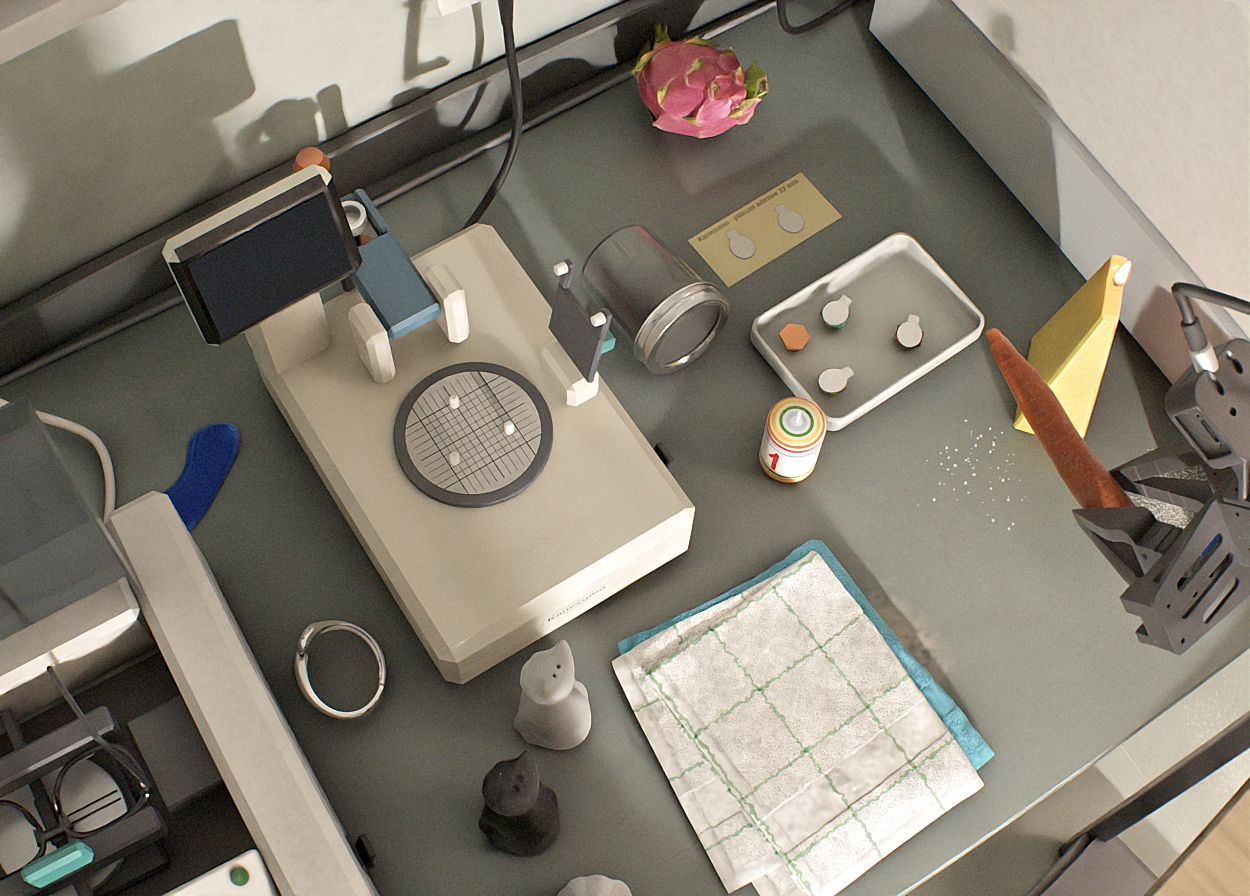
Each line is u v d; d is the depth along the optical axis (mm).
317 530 1063
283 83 1056
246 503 1071
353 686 1016
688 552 1061
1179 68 923
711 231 1173
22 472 1078
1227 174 932
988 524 1073
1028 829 1870
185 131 1038
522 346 1048
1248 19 845
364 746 998
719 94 1129
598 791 988
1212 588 745
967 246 1172
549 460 1012
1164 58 931
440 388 1028
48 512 1065
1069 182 1095
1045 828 1870
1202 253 995
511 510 996
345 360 1041
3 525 1060
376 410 1026
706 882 964
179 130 1034
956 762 973
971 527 1072
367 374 1037
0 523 1060
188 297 914
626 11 1190
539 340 1050
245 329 945
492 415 1020
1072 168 1083
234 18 976
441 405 1023
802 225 1175
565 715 960
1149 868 1847
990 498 1082
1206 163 945
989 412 1111
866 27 1265
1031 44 1052
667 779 992
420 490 1000
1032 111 1092
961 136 1218
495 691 1016
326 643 1028
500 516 994
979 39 1110
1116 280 974
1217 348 701
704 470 1088
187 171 1073
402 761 994
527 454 1009
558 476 1007
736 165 1200
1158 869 1846
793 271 1159
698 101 1137
